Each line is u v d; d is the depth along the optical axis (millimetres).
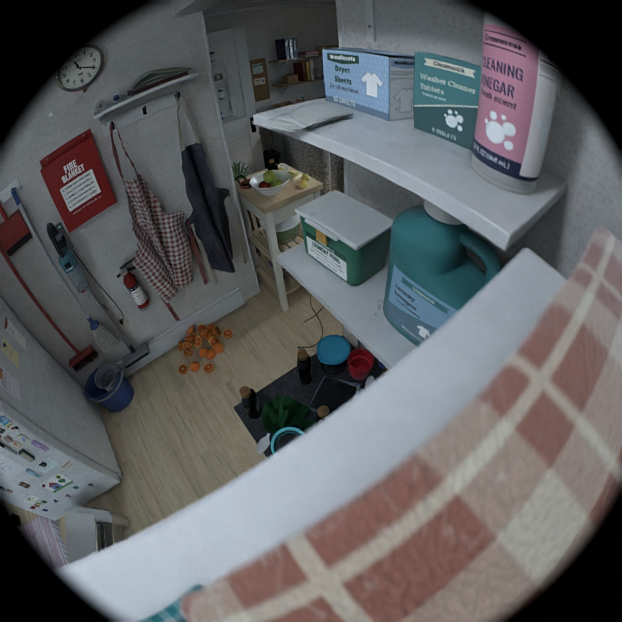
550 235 382
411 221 424
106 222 1438
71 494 1311
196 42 1055
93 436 1594
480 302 187
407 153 327
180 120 1340
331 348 1021
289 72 2944
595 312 72
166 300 1871
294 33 2558
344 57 388
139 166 1370
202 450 1809
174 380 2124
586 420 53
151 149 1351
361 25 406
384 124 397
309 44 2761
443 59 272
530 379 65
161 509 1563
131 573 101
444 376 159
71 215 1204
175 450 1809
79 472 1270
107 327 1836
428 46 348
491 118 232
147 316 2013
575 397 58
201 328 2331
